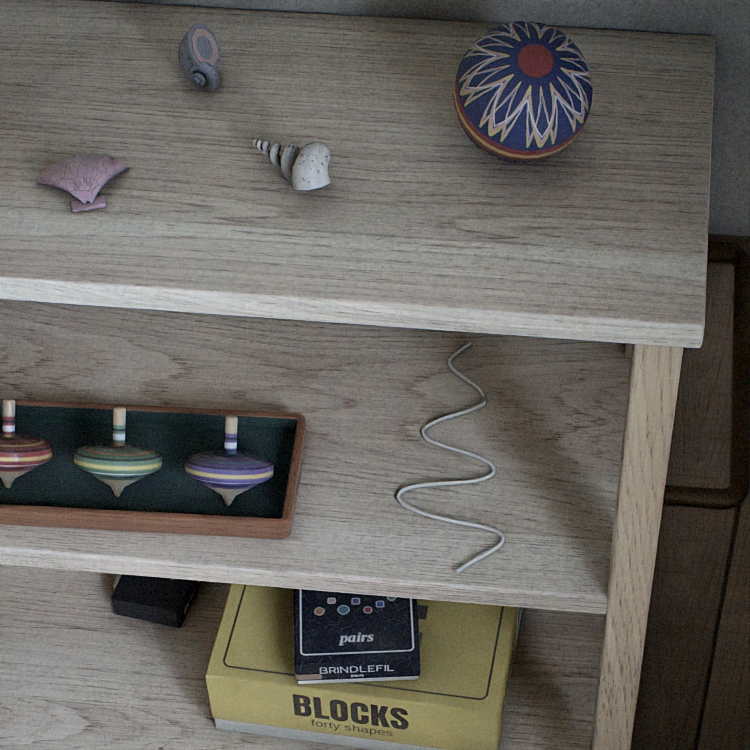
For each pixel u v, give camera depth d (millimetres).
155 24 1401
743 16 1369
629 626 1465
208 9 1411
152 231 1267
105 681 1769
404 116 1333
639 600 1439
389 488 1516
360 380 1587
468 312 1219
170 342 1618
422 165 1301
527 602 1461
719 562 1829
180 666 1777
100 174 1285
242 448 1537
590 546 1476
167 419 1549
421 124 1327
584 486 1513
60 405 1548
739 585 1851
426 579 1460
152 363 1604
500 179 1291
